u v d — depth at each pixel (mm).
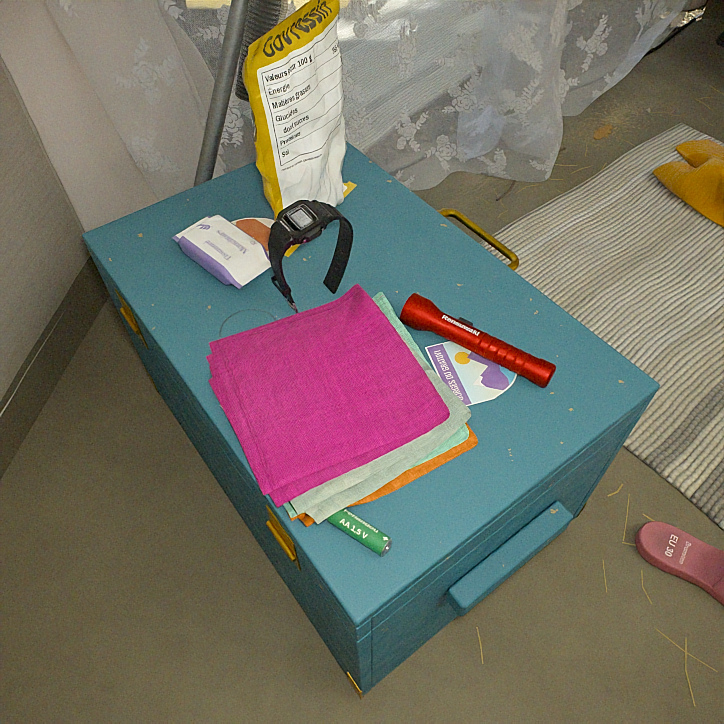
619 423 530
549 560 735
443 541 452
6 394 788
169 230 665
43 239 825
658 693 648
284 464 472
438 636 684
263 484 463
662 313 965
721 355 913
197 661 671
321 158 592
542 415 517
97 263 669
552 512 575
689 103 1342
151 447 834
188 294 606
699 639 679
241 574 728
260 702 646
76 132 830
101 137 845
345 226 561
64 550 748
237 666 668
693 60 1455
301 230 514
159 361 639
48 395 884
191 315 589
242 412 503
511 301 596
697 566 710
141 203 931
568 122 1301
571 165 1208
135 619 698
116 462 821
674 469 800
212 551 745
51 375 884
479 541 490
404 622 519
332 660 670
